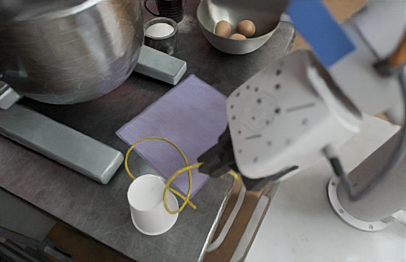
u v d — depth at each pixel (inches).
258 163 8.87
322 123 7.53
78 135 18.47
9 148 19.98
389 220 18.53
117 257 46.22
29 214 39.88
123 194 17.96
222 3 5.03
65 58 12.77
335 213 19.75
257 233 19.00
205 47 26.75
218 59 25.73
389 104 7.27
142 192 14.71
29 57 12.20
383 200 16.13
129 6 14.00
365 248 18.44
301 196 20.57
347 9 90.12
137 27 15.47
